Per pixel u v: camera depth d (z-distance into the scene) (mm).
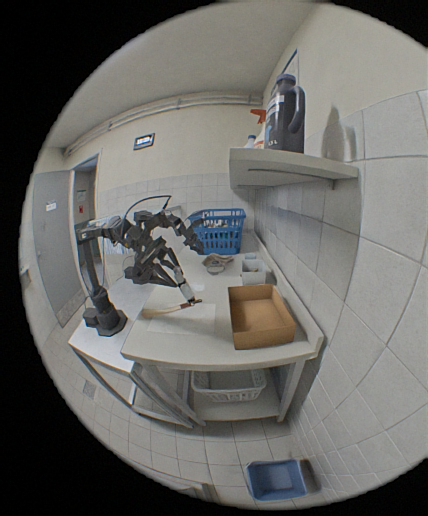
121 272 1462
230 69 771
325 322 439
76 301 1063
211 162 1414
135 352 306
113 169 1078
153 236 1476
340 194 361
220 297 656
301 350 425
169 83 734
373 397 208
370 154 245
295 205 636
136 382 332
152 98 867
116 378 646
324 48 220
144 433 325
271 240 1022
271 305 628
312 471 268
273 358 396
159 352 342
